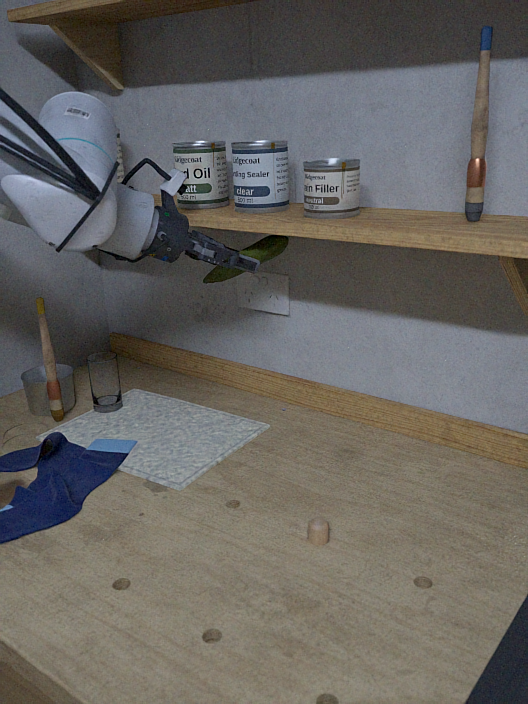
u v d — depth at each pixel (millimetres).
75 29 1170
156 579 786
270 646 682
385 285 1055
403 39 926
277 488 960
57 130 803
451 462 1008
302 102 1051
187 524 886
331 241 1093
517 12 831
